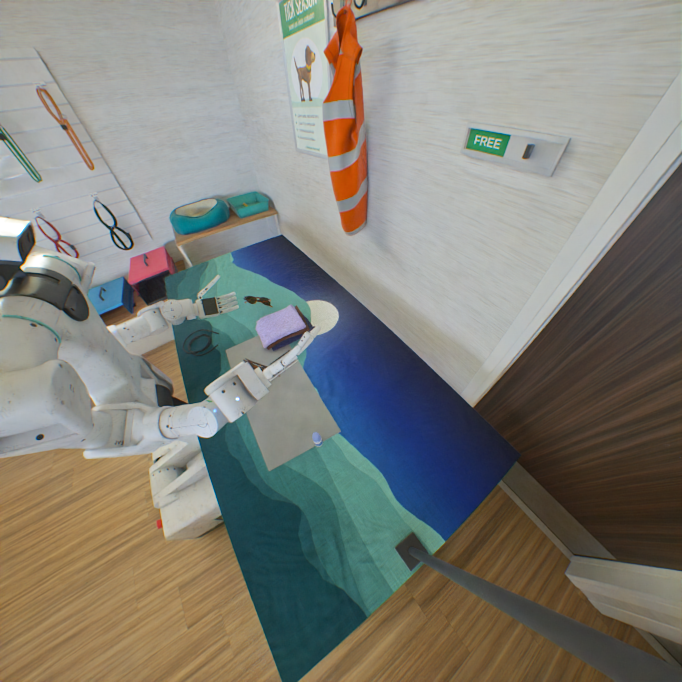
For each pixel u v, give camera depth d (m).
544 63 0.376
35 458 1.321
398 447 0.675
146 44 1.184
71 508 1.151
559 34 0.342
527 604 0.147
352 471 0.633
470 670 0.788
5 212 1.247
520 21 0.370
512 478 1.187
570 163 0.423
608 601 0.810
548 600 0.915
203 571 1.012
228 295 0.952
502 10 0.380
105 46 1.102
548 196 0.484
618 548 0.789
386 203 0.940
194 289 1.182
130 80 1.243
